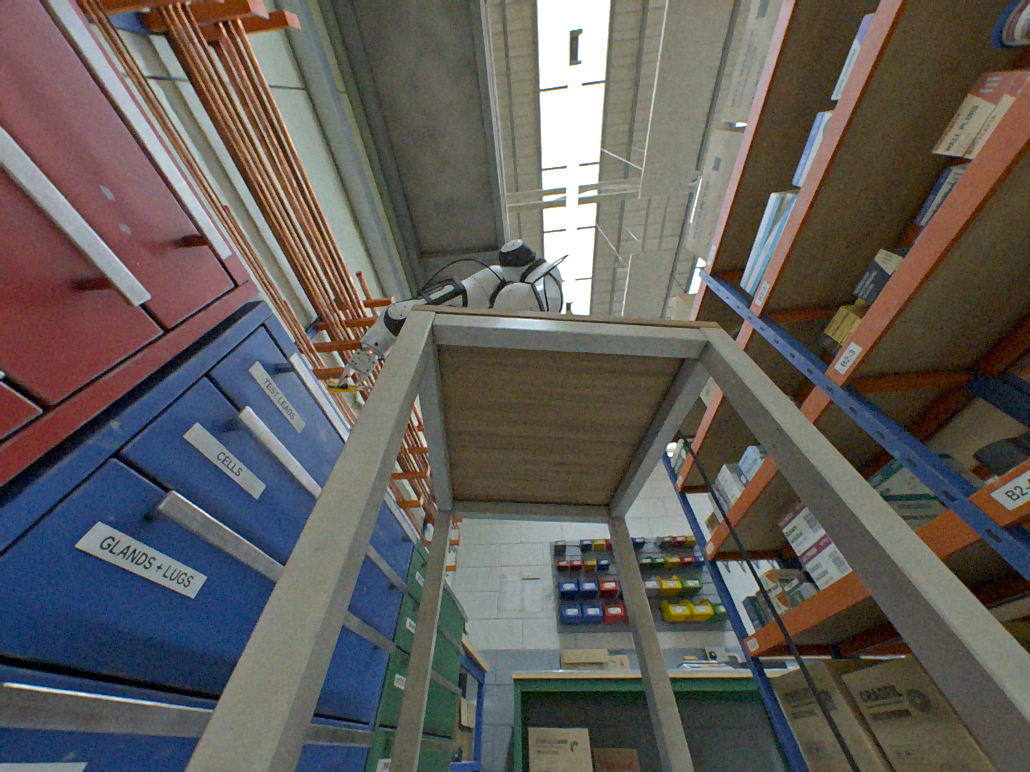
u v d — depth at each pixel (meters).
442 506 0.634
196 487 0.336
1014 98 0.522
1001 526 0.540
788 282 1.032
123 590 0.272
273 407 0.443
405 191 2.366
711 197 1.324
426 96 2.024
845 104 0.742
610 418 0.505
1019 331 0.726
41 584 0.228
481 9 1.701
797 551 1.015
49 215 0.225
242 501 0.387
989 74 0.548
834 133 0.773
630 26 5.322
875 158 0.818
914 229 0.906
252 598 0.391
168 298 0.323
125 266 0.290
